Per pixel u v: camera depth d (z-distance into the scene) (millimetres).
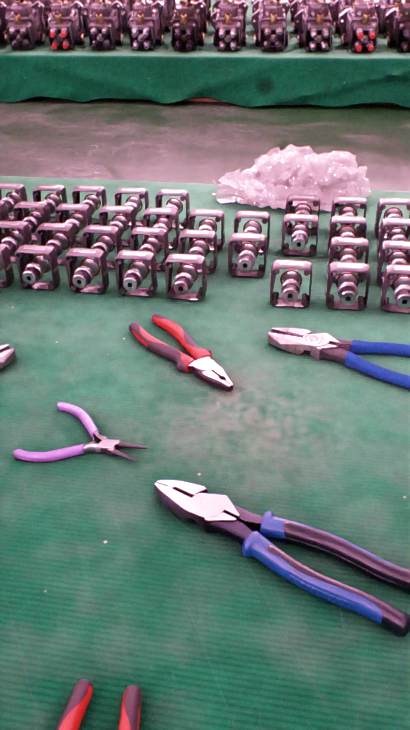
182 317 862
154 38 2333
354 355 755
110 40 2391
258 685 457
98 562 547
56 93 2355
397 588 520
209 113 2219
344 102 2204
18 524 582
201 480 621
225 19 2240
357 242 895
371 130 2018
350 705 445
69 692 454
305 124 2087
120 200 1101
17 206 1032
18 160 1867
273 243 1037
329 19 2220
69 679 462
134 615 505
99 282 945
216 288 923
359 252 978
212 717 439
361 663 470
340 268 834
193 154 1873
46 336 832
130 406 714
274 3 2248
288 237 1054
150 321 856
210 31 2649
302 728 432
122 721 425
